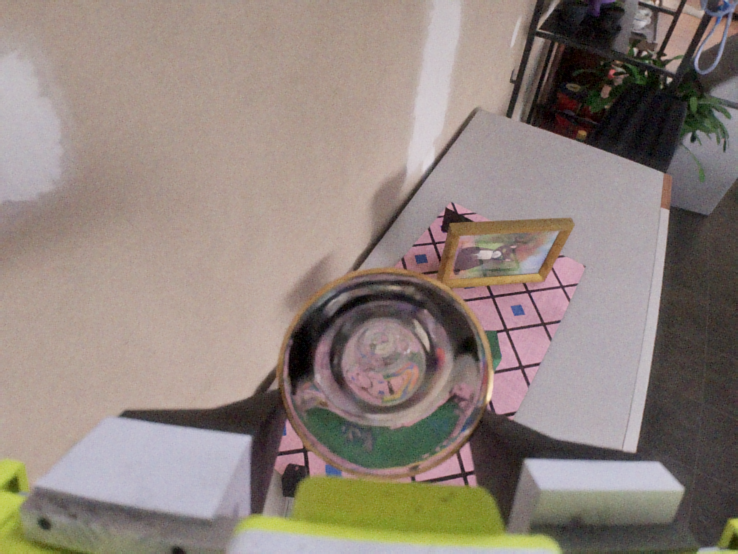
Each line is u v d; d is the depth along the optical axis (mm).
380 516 65
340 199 569
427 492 71
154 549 71
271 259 472
